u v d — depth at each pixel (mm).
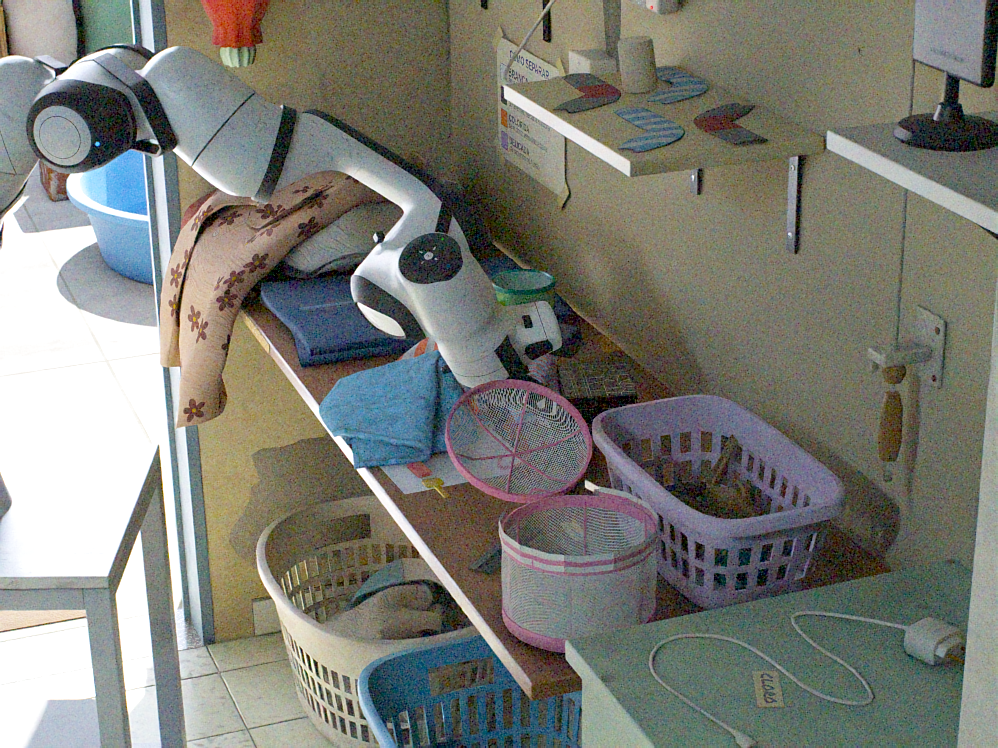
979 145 1692
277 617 3547
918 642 1829
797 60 2188
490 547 2198
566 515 2269
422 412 2421
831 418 2235
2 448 2658
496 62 3091
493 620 2045
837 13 2092
